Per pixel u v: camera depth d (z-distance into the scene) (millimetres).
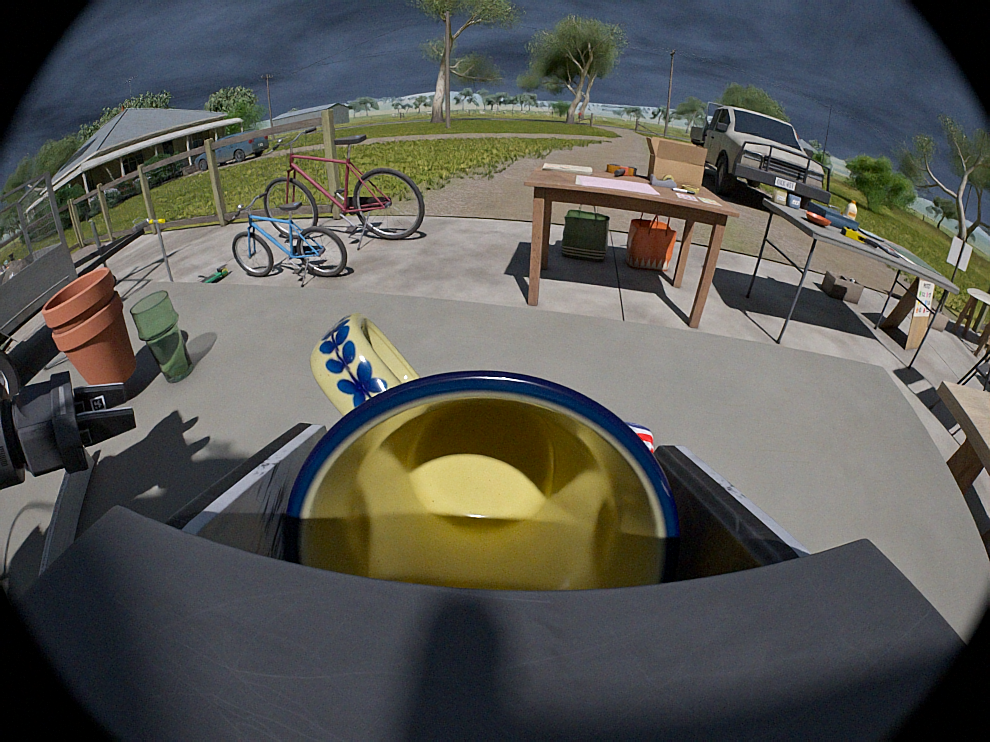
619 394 466
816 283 2882
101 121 32924
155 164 3696
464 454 160
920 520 259
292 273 2655
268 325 590
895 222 11691
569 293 2370
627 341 562
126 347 395
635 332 583
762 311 2309
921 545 233
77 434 181
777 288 2669
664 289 2482
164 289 745
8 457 121
